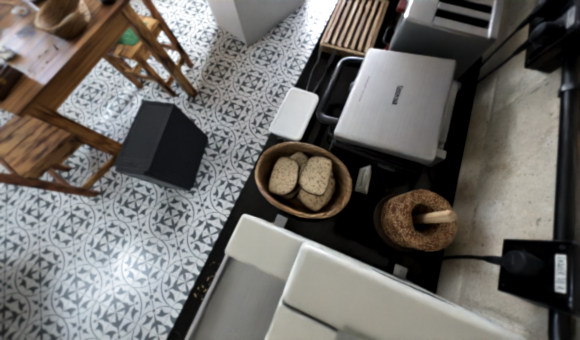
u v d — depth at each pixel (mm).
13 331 1268
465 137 635
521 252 281
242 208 585
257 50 1900
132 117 1713
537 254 279
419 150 449
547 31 392
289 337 248
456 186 590
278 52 1887
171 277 1339
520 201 391
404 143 461
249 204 588
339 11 766
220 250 553
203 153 1585
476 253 443
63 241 1423
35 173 1147
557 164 329
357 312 254
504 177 446
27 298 1321
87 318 1280
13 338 1256
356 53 707
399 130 474
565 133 335
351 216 572
